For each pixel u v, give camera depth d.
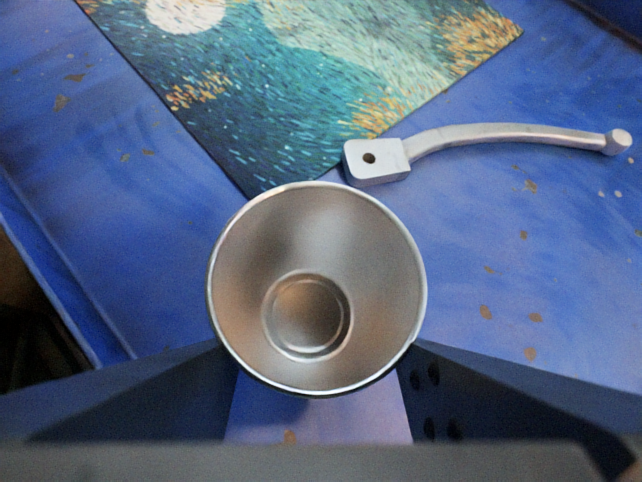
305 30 0.262
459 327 0.188
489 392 0.059
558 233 0.216
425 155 0.230
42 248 0.170
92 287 0.180
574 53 0.282
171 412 0.066
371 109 0.237
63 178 0.202
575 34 0.291
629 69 0.280
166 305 0.180
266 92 0.235
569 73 0.272
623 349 0.191
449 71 0.257
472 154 0.234
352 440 0.163
